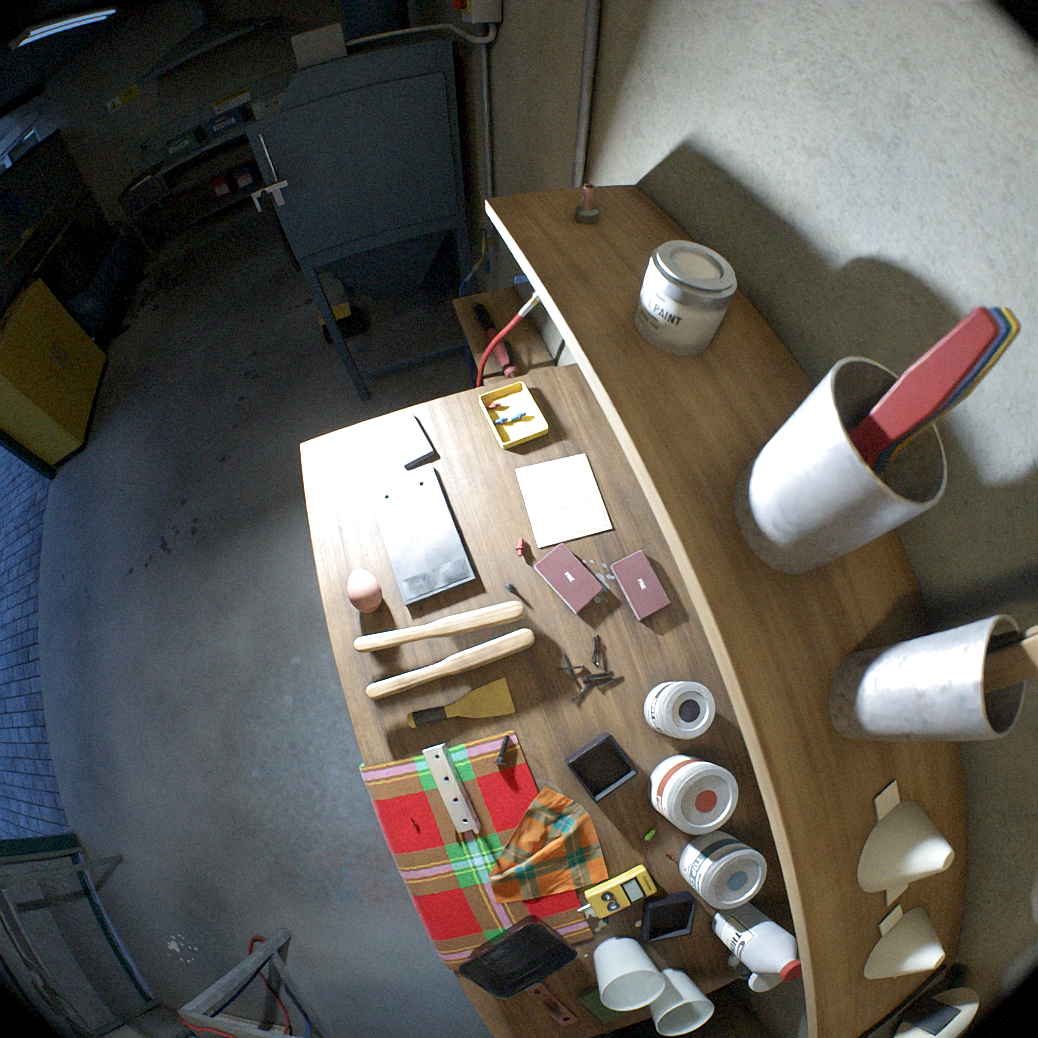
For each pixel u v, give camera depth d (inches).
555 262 16.00
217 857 45.08
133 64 45.93
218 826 47.66
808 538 9.07
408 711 25.89
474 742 25.03
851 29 3.83
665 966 17.38
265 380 81.46
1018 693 4.16
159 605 62.45
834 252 10.28
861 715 7.95
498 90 29.15
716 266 12.01
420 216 47.85
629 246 16.61
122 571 64.72
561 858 21.57
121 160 77.44
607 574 29.43
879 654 8.31
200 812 48.25
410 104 33.08
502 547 30.26
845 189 8.46
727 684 10.44
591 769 24.14
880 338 9.96
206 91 74.60
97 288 77.05
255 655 59.96
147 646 59.28
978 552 7.86
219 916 39.60
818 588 10.74
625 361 13.85
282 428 76.43
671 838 22.06
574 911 20.01
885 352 9.96
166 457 74.77
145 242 100.36
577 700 26.17
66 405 68.59
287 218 40.73
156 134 77.77
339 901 44.35
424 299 89.24
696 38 9.37
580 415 34.47
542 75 21.39
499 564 29.78
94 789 45.92
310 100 28.71
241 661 59.45
